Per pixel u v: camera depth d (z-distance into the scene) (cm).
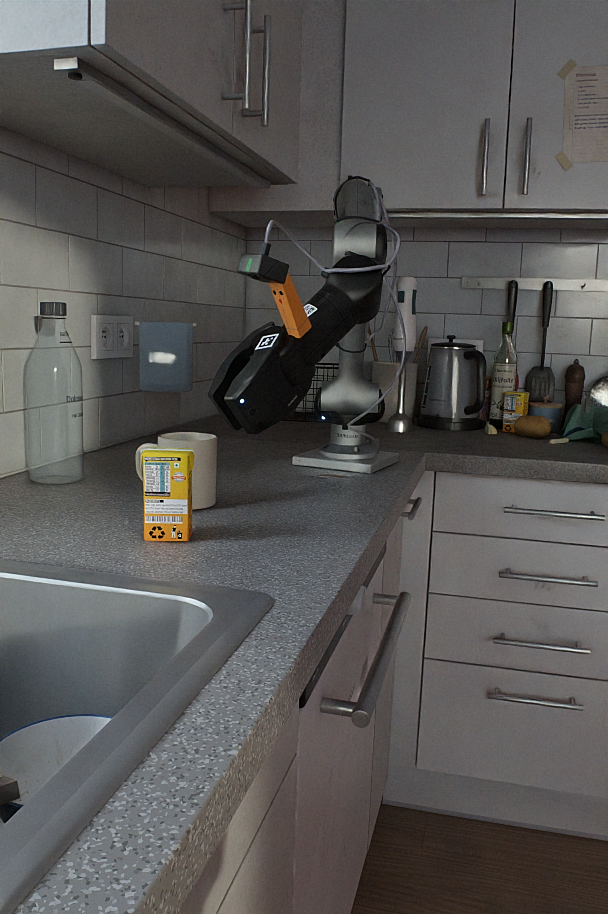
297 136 151.2
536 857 167.1
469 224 202.2
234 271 217.2
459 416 194.1
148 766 42.5
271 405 90.4
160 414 175.9
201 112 103.9
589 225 194.5
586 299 203.8
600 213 174.2
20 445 123.9
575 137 168.2
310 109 184.0
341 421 137.9
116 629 70.8
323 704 88.1
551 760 166.9
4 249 115.9
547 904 152.7
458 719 170.9
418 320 216.0
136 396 163.3
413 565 167.8
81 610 71.6
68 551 82.2
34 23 79.4
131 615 70.3
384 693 151.9
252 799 62.8
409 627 170.3
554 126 169.1
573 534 158.1
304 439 170.7
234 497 110.8
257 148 128.0
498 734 169.0
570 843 172.0
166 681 52.4
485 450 163.1
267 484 120.7
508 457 154.8
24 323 122.5
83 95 96.3
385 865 163.7
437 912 150.1
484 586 164.6
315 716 85.9
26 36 79.9
